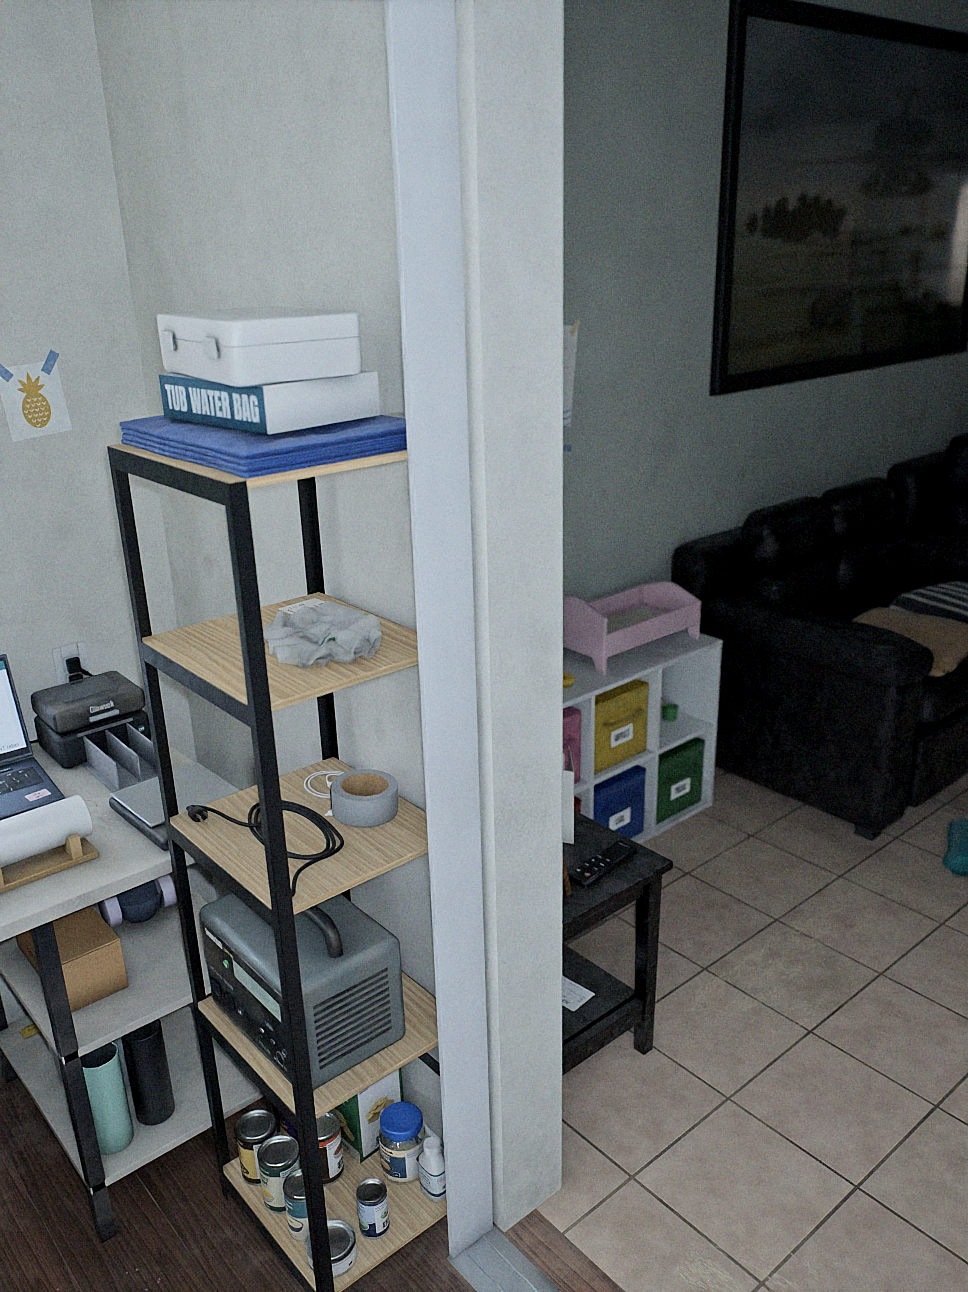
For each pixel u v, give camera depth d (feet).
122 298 7.070
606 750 9.892
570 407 10.024
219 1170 6.702
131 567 5.283
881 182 12.283
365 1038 5.649
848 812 10.405
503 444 4.806
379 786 5.855
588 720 9.556
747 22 10.169
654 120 9.773
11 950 6.867
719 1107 7.365
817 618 10.508
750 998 8.393
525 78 4.364
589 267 9.723
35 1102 6.993
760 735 11.004
